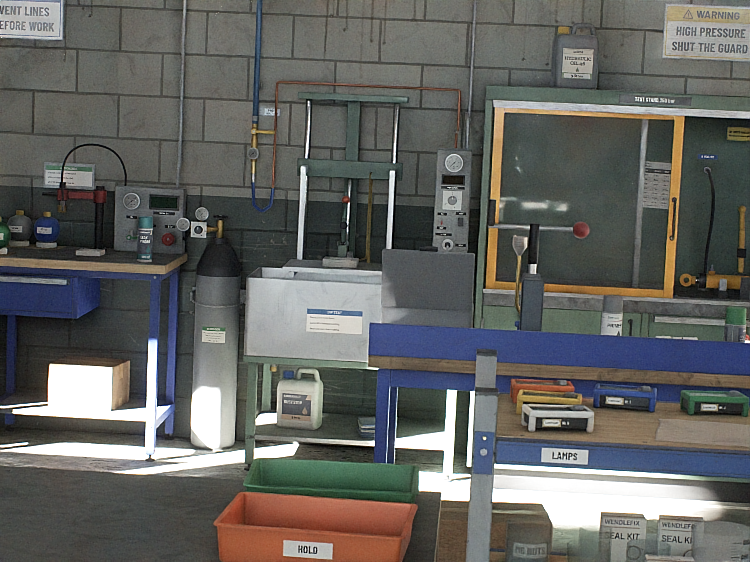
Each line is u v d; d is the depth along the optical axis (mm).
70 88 8436
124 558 3315
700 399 3455
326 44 8340
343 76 8351
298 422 8088
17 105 8460
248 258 8472
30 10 8403
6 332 8583
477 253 8402
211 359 8277
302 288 7817
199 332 8293
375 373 8494
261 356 7863
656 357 5547
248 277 7832
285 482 3876
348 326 7821
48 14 8400
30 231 8387
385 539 3267
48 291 7970
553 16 8262
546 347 5565
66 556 3311
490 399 3135
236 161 8425
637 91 8275
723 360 5536
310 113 8261
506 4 8269
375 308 7807
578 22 8257
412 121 8354
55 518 3583
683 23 8224
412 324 5967
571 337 5557
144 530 3522
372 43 8326
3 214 8521
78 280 7963
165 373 8556
